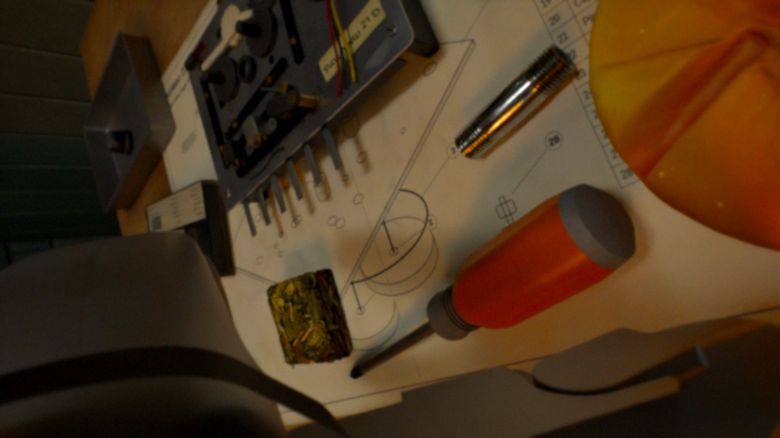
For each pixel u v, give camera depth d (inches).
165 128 15.18
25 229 38.96
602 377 2.79
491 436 2.36
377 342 9.70
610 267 5.53
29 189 33.57
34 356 1.97
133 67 15.31
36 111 26.50
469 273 6.68
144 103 14.89
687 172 4.14
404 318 9.15
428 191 8.56
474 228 7.96
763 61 3.70
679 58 4.07
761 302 5.42
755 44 3.96
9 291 2.43
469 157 7.48
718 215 4.08
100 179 18.62
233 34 10.49
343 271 10.27
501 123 6.99
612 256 5.38
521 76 6.67
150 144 15.56
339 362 10.56
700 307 5.82
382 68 7.81
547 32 6.89
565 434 2.35
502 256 6.19
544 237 5.71
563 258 5.55
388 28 7.59
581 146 6.67
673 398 2.51
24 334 2.08
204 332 2.30
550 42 6.87
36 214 37.25
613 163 6.40
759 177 3.79
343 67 8.28
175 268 2.78
